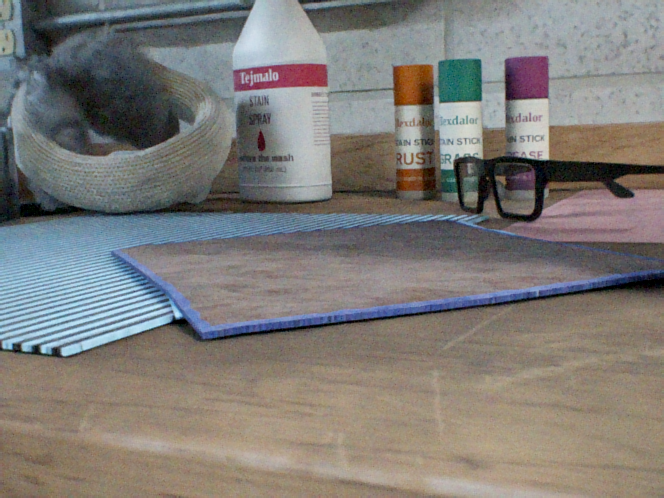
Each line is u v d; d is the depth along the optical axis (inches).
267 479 6.95
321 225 22.59
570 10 31.93
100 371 9.70
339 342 10.58
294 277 13.70
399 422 7.62
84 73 30.09
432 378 8.91
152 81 30.49
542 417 7.60
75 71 30.56
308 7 36.19
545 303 12.36
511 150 29.15
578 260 14.53
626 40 31.28
